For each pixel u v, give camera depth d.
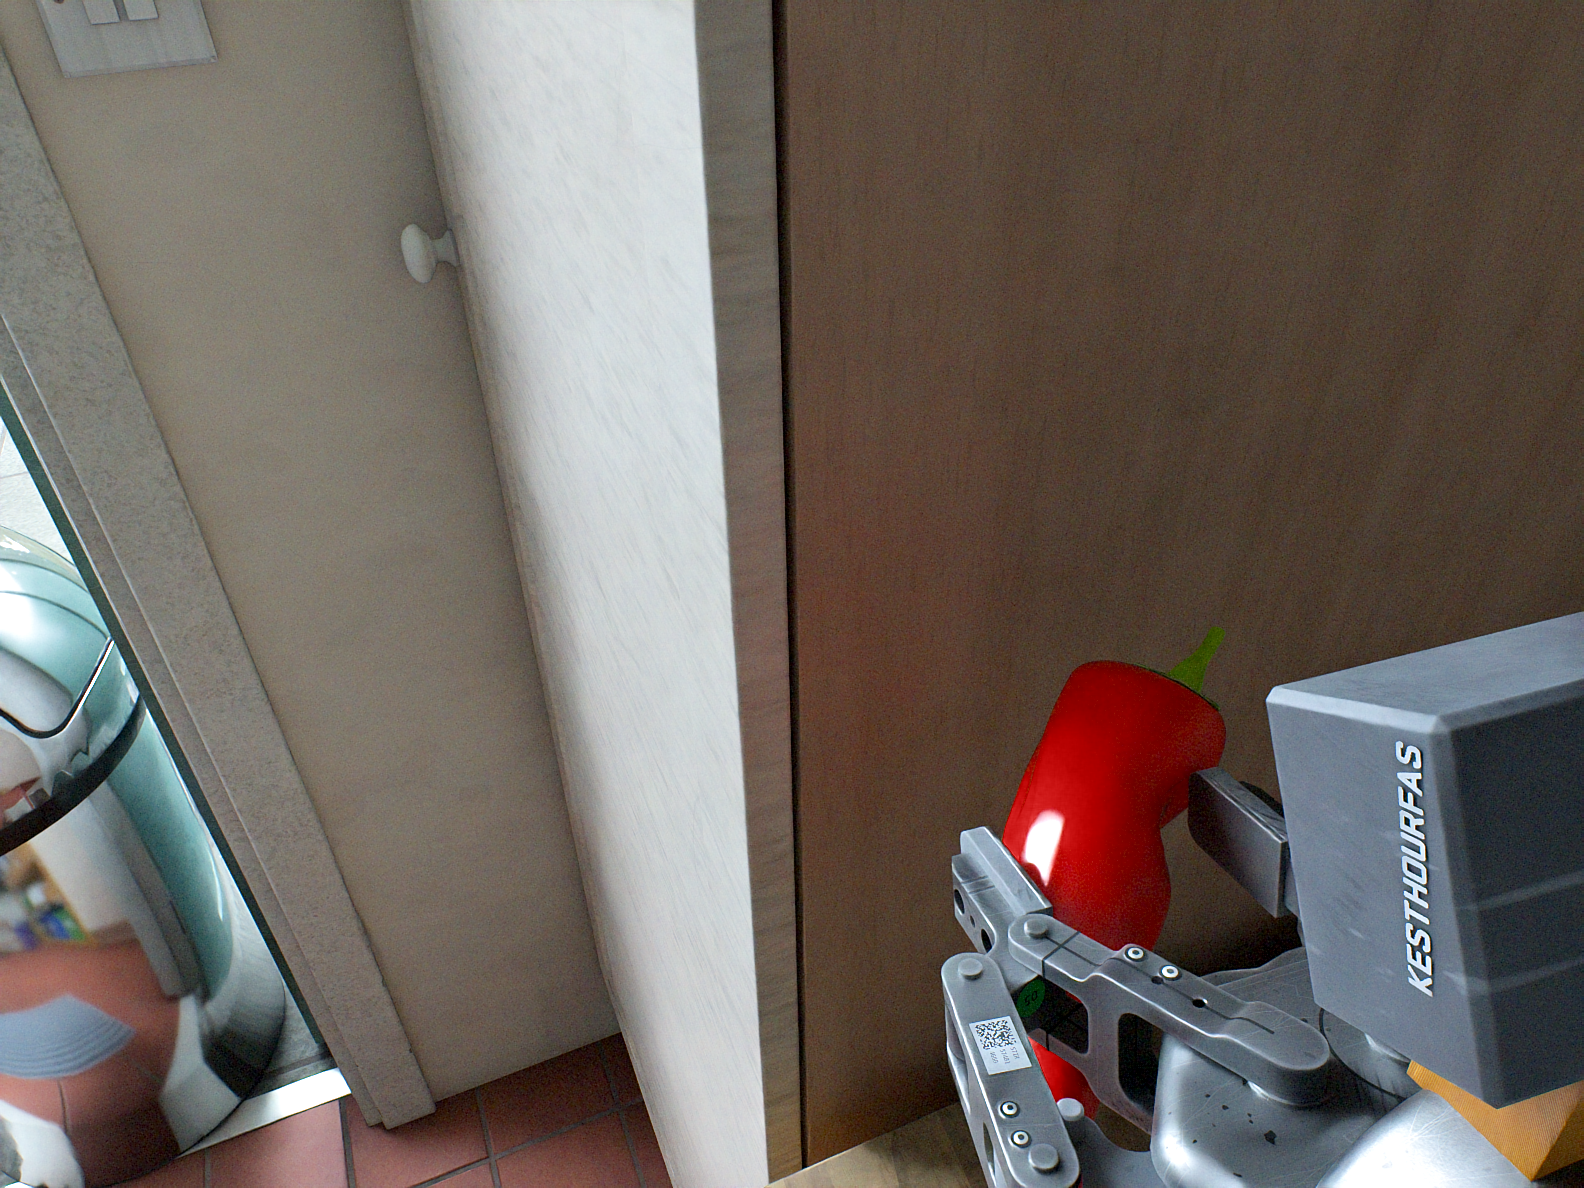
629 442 0.430
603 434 0.476
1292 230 0.326
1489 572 0.479
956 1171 0.474
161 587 0.871
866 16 0.244
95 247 0.738
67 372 0.760
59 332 0.745
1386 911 0.139
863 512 0.323
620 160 0.336
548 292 0.514
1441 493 0.431
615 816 0.817
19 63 0.669
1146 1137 0.484
